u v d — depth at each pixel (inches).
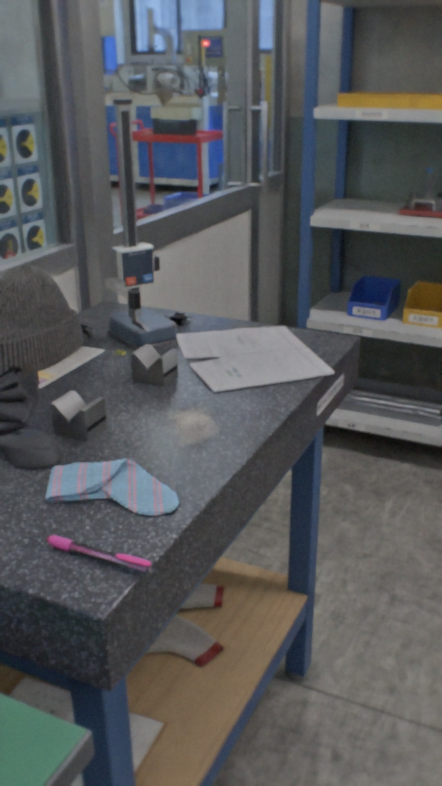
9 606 31.38
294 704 67.12
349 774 60.34
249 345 56.07
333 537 90.68
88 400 47.67
